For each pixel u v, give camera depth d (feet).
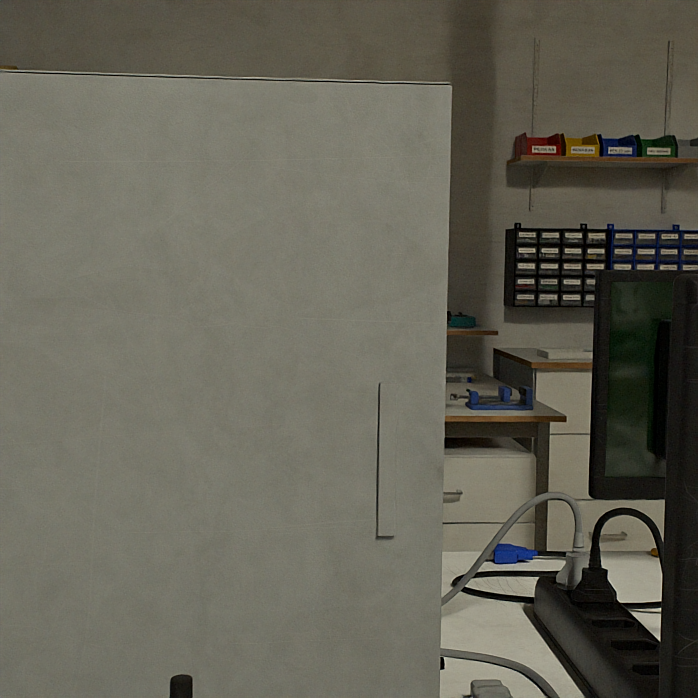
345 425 1.798
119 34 10.431
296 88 1.741
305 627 1.824
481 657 2.678
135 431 1.772
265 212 1.756
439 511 1.824
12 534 1.771
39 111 1.714
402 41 10.647
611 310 3.330
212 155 1.741
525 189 10.876
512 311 10.980
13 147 1.716
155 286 1.753
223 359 1.772
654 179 10.970
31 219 1.728
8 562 1.775
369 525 1.817
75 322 1.748
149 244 1.746
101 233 1.738
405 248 1.779
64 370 1.754
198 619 1.809
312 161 1.754
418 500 1.820
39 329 1.745
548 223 10.926
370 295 1.781
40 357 1.749
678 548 1.371
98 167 1.729
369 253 1.775
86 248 1.739
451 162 10.793
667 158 10.280
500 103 10.777
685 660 1.379
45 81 1.710
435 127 1.765
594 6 10.763
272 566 1.810
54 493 1.771
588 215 10.950
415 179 1.770
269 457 1.793
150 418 1.772
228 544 1.801
